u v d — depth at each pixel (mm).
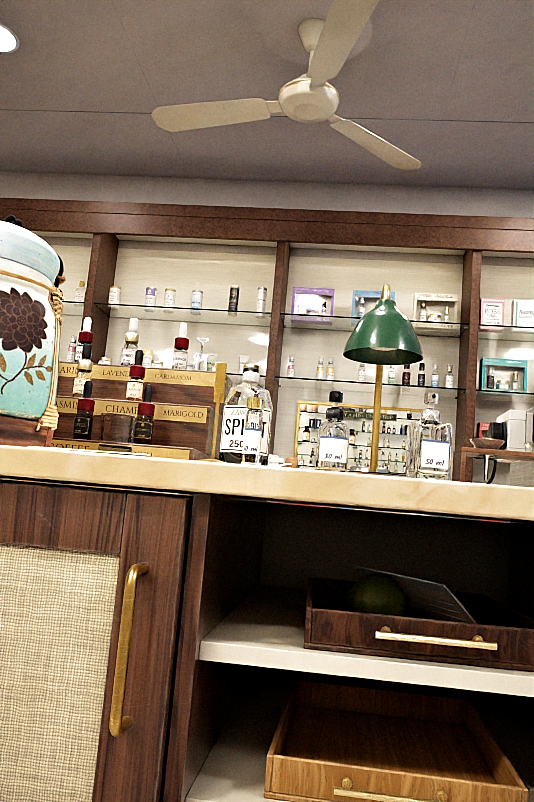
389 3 2278
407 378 3266
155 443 1015
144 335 3511
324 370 3393
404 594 819
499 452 895
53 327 807
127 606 617
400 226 3185
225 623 795
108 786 634
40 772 647
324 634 689
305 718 925
